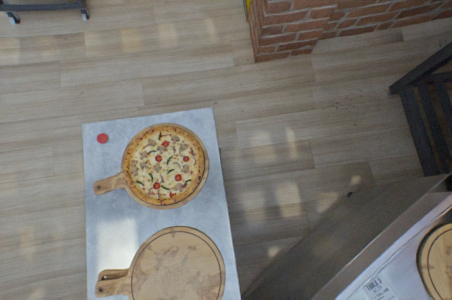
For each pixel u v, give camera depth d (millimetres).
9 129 2004
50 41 2143
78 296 1793
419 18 2120
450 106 1875
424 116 2045
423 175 1960
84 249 1847
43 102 2046
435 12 2101
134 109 2042
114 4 2212
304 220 1892
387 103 2064
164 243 1038
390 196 1320
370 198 1489
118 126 1164
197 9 2211
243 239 1864
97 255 1063
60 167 1953
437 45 2155
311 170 1960
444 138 1833
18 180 1934
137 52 2133
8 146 1980
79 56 2122
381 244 989
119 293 1004
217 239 1076
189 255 1030
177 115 1176
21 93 2058
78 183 1932
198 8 2212
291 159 1975
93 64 2110
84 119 2023
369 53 2143
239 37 2165
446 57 1578
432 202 1002
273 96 2070
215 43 2154
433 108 1872
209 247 1036
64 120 2021
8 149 1976
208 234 1079
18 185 1927
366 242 1090
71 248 1848
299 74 2107
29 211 1894
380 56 2139
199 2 2223
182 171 1099
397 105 2061
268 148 1990
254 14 1896
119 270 1038
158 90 2073
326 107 2055
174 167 1105
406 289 1021
